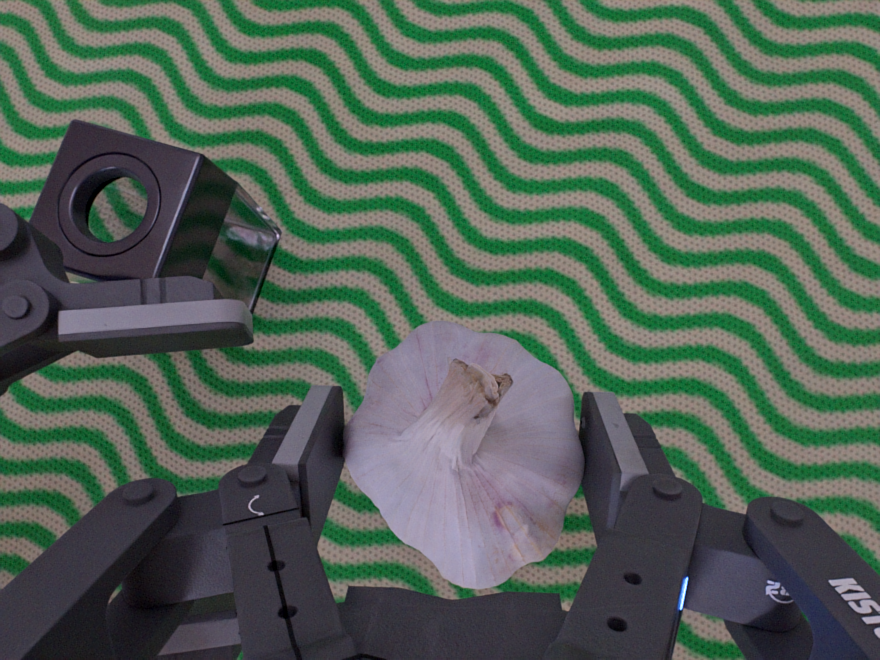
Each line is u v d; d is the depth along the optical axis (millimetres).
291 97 265
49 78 274
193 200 187
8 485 247
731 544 111
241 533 99
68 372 253
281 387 245
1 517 245
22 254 145
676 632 112
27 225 146
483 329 243
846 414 229
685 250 243
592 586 88
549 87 257
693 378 235
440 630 89
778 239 241
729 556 110
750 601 111
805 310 236
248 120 264
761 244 241
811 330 235
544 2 263
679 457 231
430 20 266
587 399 153
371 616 91
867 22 252
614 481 125
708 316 238
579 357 239
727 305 238
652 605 85
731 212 244
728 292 239
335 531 235
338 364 245
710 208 245
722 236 243
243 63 269
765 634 112
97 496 244
